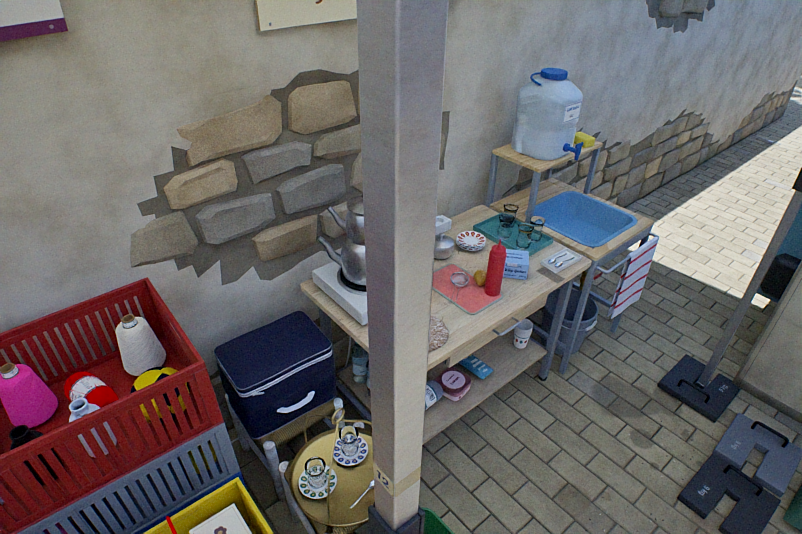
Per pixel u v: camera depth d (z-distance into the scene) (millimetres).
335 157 1644
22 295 1210
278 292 1750
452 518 1651
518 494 1721
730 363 2224
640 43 2537
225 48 1246
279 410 1506
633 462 1818
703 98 3413
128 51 1114
